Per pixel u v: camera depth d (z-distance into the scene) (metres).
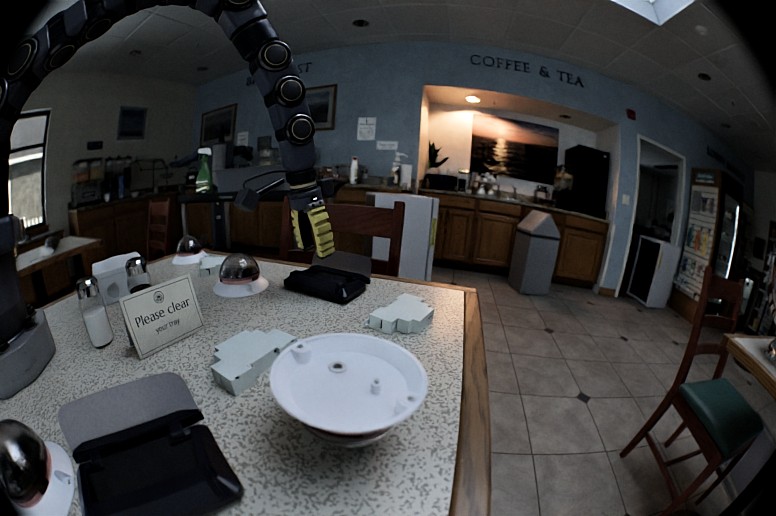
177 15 1.176
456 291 0.478
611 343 1.659
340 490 0.136
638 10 0.645
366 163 3.014
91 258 1.820
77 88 1.145
